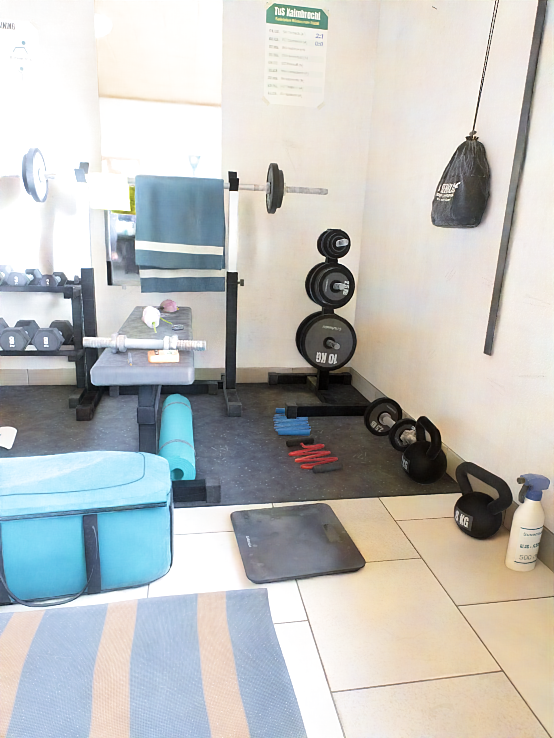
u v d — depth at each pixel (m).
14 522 0.992
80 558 1.037
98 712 0.820
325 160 2.471
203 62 2.263
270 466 1.724
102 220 2.371
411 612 1.079
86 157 2.289
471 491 1.393
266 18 2.263
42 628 0.979
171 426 1.729
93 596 1.089
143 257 2.163
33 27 2.124
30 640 0.950
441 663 0.951
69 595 1.065
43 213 2.320
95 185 2.057
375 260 2.409
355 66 2.381
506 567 1.243
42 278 2.110
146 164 2.334
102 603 1.069
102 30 2.165
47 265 2.382
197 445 1.871
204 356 2.630
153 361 1.319
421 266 1.935
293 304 2.637
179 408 1.902
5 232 2.314
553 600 1.133
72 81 2.201
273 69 2.323
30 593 1.038
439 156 1.792
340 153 2.475
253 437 1.966
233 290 2.260
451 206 1.501
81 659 0.916
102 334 2.510
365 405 2.226
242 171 2.419
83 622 0.998
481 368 1.542
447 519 1.448
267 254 2.545
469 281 1.605
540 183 1.280
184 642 0.963
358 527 1.390
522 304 1.351
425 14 1.890
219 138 2.358
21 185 2.274
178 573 1.173
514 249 1.383
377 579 1.180
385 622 1.048
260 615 1.036
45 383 2.518
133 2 2.157
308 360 2.333
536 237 1.295
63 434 1.921
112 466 1.132
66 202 2.324
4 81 2.157
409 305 2.042
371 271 2.463
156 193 2.106
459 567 1.236
